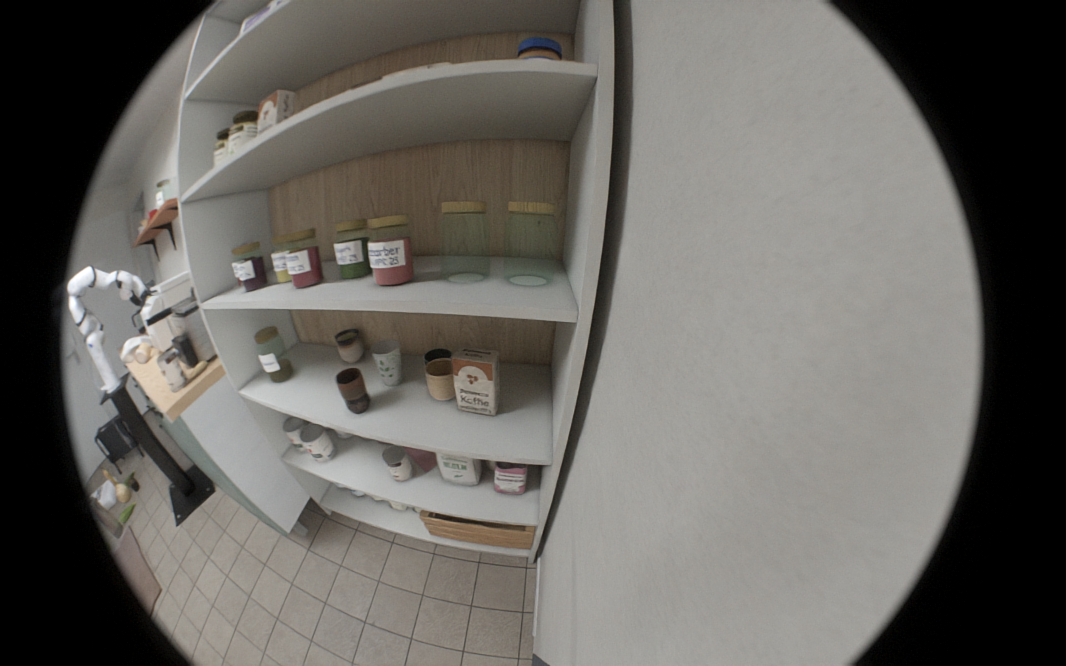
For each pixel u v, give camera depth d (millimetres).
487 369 517
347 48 282
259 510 550
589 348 454
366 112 254
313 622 445
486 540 809
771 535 53
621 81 225
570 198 484
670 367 166
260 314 619
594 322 427
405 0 183
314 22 149
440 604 676
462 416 578
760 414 78
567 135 438
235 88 197
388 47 333
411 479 742
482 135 461
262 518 592
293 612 441
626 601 142
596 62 186
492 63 188
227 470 457
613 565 191
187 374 406
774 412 70
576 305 347
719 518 86
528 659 502
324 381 637
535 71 192
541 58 244
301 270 392
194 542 409
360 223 416
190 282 573
